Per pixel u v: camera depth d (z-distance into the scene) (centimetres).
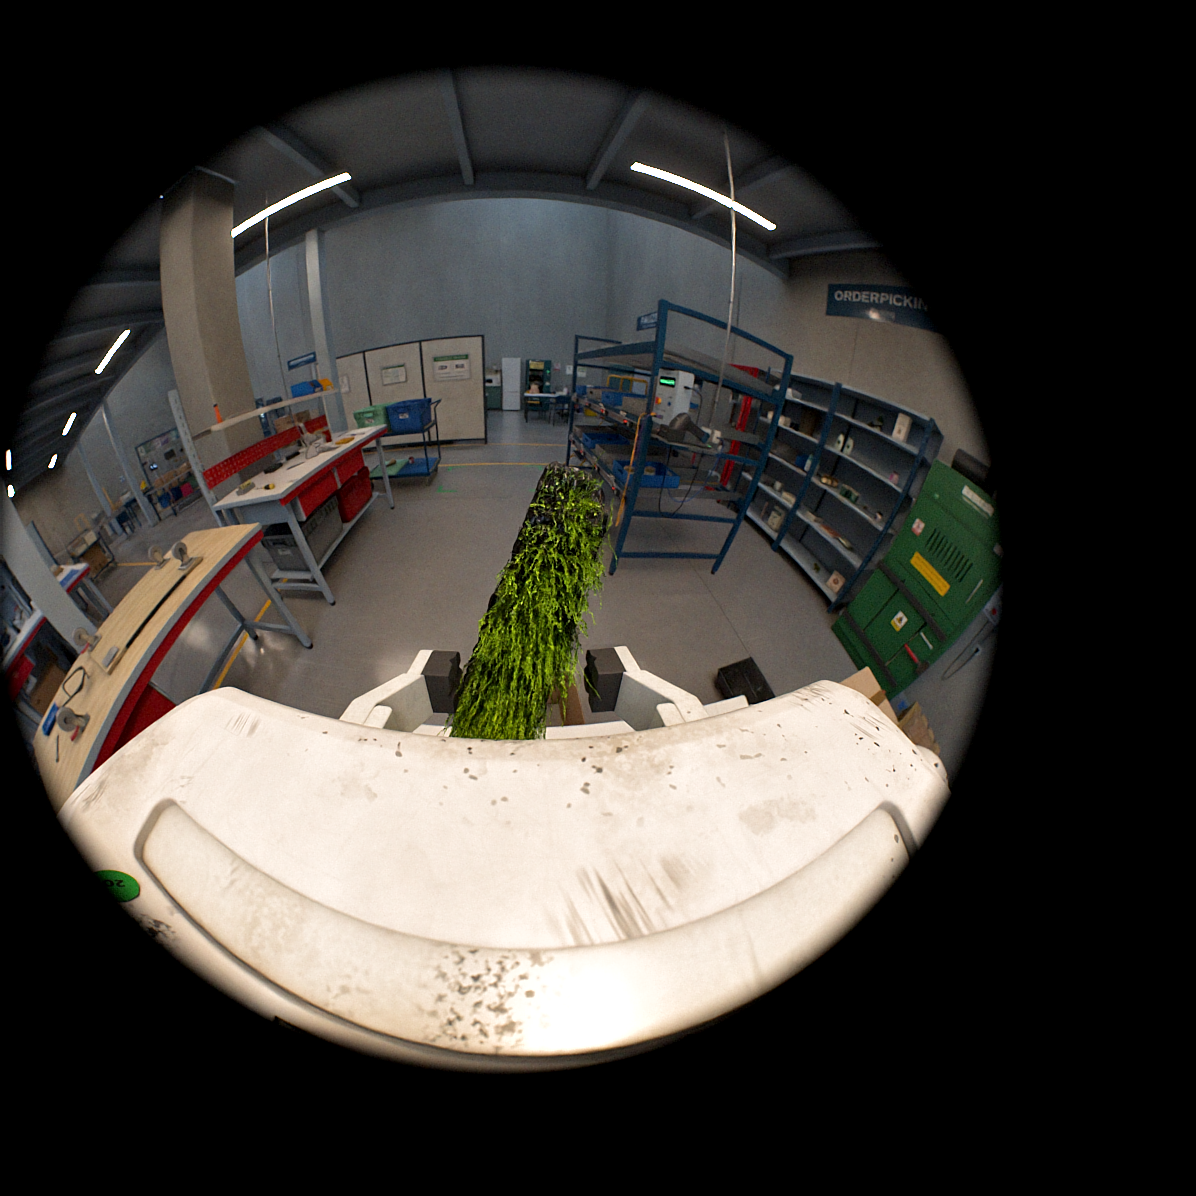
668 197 85.9
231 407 132.7
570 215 424.5
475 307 671.9
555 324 703.5
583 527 10.3
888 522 78.0
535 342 750.1
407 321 692.8
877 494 99.2
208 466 146.0
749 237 86.5
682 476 182.7
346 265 519.4
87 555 155.1
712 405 110.8
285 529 176.4
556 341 743.2
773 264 97.3
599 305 642.3
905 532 58.2
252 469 169.8
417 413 267.0
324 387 181.9
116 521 333.1
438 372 394.3
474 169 87.7
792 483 210.5
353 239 453.4
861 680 43.8
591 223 436.5
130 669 33.9
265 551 204.8
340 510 210.3
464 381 406.8
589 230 456.7
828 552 167.0
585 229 456.0
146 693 38.2
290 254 432.0
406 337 731.1
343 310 634.7
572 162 71.5
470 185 102.9
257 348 656.6
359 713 6.3
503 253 540.2
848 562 140.8
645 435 127.8
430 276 589.8
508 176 95.3
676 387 91.3
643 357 156.7
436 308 669.2
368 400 419.8
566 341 740.5
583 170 79.8
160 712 41.6
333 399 249.0
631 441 261.4
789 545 202.7
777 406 101.8
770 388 102.4
